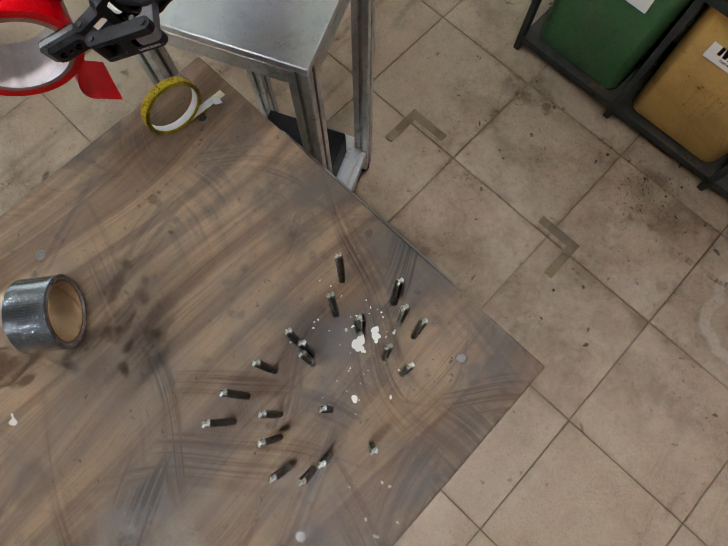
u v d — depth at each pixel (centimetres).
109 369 67.1
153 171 74.6
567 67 172.8
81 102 174.8
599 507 143.0
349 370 67.4
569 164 170.9
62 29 41.8
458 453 64.9
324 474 64.0
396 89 177.7
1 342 67.8
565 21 161.9
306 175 74.8
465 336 68.8
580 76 171.9
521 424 148.7
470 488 144.0
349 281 70.6
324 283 70.5
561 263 161.7
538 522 141.8
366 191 167.4
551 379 152.2
